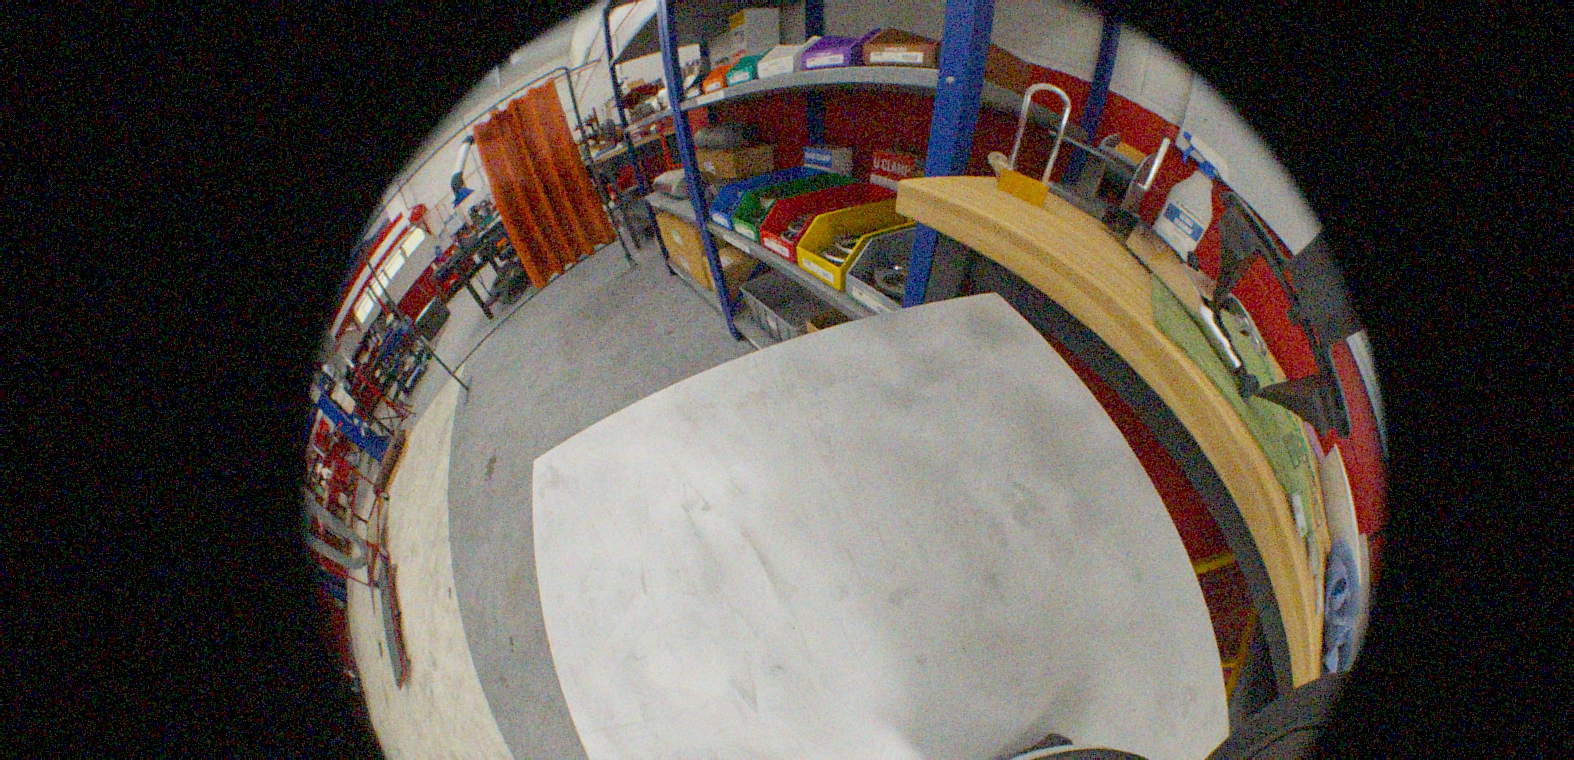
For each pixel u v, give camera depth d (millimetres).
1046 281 179
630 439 132
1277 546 88
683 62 565
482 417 1213
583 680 89
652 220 1246
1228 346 115
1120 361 210
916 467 128
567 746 635
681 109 405
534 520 114
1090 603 105
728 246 1169
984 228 186
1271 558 94
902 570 112
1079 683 92
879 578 111
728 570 111
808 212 688
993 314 171
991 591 108
